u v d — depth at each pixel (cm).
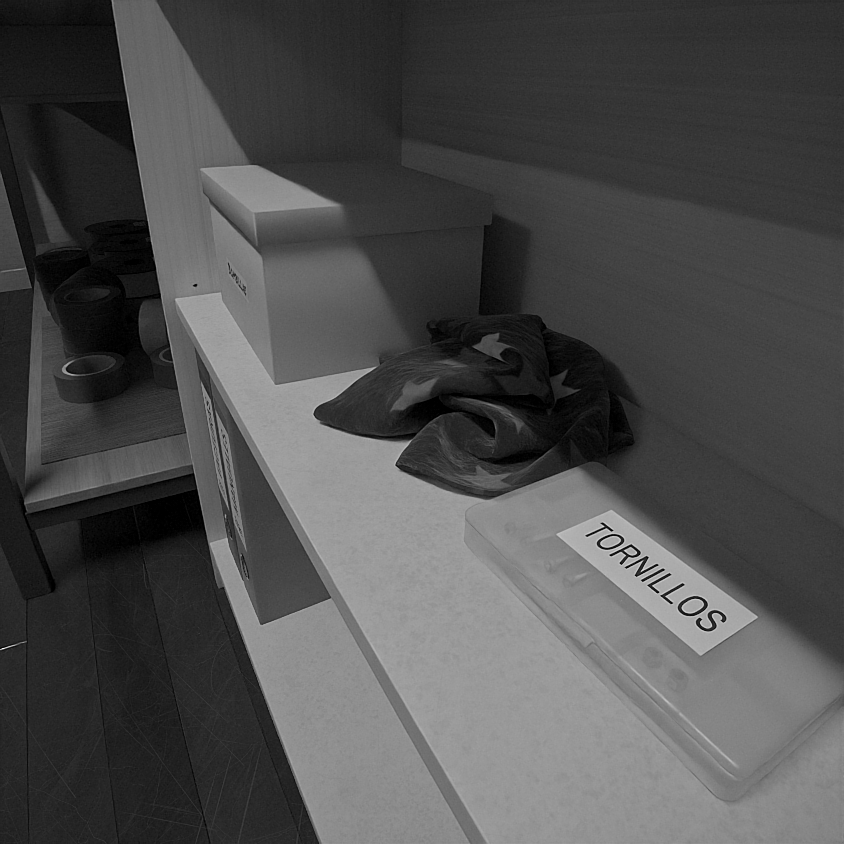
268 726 71.8
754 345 39.2
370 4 65.5
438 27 62.0
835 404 35.4
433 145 68.0
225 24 60.1
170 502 108.3
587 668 27.6
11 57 90.7
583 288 52.1
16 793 63.5
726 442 42.8
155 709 73.2
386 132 72.7
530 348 46.1
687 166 40.6
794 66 33.0
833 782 22.9
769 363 38.6
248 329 57.2
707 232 40.4
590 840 21.2
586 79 46.5
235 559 81.9
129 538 99.8
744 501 38.6
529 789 22.7
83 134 197.6
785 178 35.0
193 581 91.9
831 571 33.2
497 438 40.3
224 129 64.4
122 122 201.4
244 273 53.5
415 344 55.4
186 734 70.5
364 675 68.1
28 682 75.6
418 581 32.1
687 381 44.6
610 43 43.7
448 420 42.6
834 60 31.2
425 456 39.6
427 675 27.1
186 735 70.4
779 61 33.7
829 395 35.6
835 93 31.5
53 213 203.5
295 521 37.1
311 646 71.4
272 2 61.1
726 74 36.6
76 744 68.8
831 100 31.8
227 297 64.9
